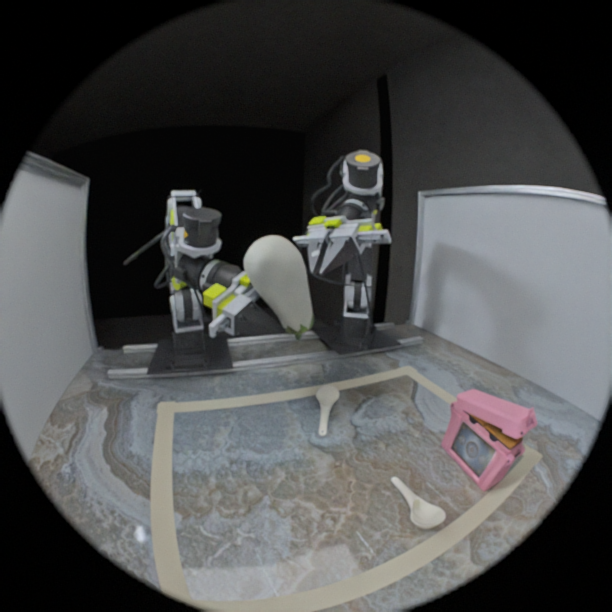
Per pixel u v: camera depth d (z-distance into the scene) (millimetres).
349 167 412
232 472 347
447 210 857
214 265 408
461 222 804
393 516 265
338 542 232
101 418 400
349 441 432
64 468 232
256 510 281
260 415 500
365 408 531
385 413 510
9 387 201
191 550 193
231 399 547
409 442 418
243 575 172
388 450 403
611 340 274
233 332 366
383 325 1019
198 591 128
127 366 631
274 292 332
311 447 417
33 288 340
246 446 410
